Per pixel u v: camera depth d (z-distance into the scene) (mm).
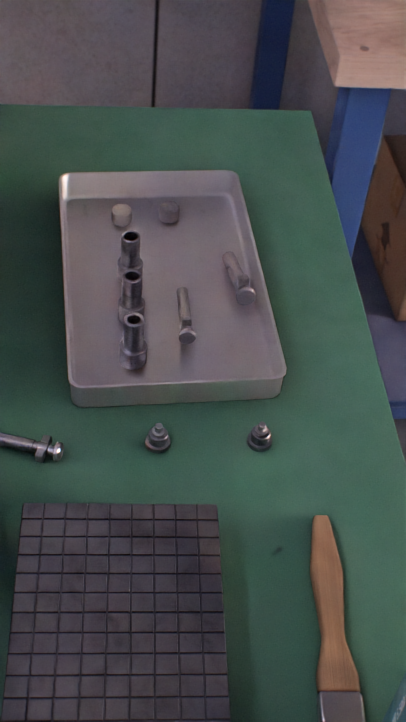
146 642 550
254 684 564
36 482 648
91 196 855
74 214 838
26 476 651
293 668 572
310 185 893
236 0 1772
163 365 727
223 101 1921
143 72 1862
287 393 718
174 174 851
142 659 543
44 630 550
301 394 719
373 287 1747
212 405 705
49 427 681
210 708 527
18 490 643
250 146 928
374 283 1754
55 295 771
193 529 603
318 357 746
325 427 699
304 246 834
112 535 596
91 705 523
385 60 1066
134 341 700
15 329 742
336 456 682
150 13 1777
